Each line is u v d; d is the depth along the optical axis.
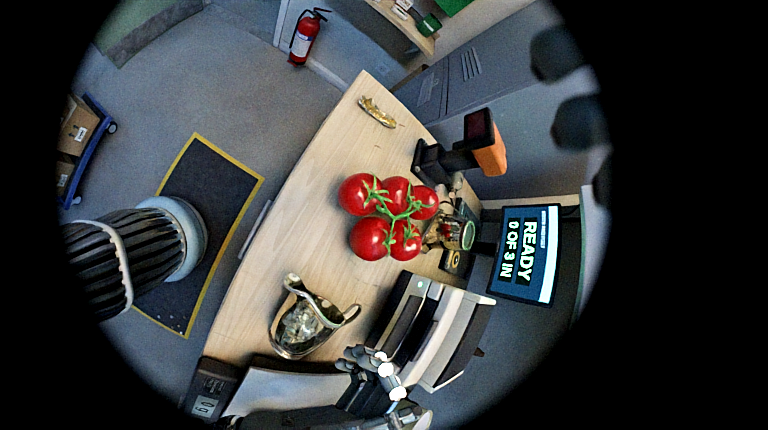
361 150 0.269
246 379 0.104
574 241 0.168
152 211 0.461
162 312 0.562
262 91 1.077
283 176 1.081
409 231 0.217
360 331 0.226
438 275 0.329
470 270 0.416
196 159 0.843
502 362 0.159
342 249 0.234
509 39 0.217
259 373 0.114
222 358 0.129
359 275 0.240
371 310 0.241
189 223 0.621
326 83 1.316
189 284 0.707
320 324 0.137
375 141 0.285
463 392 0.167
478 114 0.190
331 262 0.224
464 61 0.372
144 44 0.602
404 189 0.218
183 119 0.818
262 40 1.107
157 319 0.525
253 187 0.986
